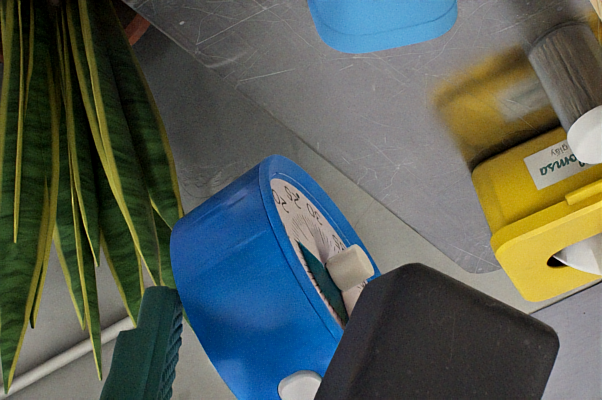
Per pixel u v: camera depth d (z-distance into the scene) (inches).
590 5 20.33
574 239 23.60
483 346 4.64
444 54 20.50
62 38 44.62
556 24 20.60
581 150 19.66
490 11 19.68
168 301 10.79
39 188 36.85
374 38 15.70
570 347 33.29
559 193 23.08
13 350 32.34
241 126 45.29
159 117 39.44
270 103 20.43
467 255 29.14
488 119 23.07
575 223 22.85
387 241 38.75
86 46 41.28
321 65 19.79
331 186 41.24
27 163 37.19
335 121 21.57
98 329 37.72
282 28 18.55
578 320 33.50
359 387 4.52
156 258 33.64
